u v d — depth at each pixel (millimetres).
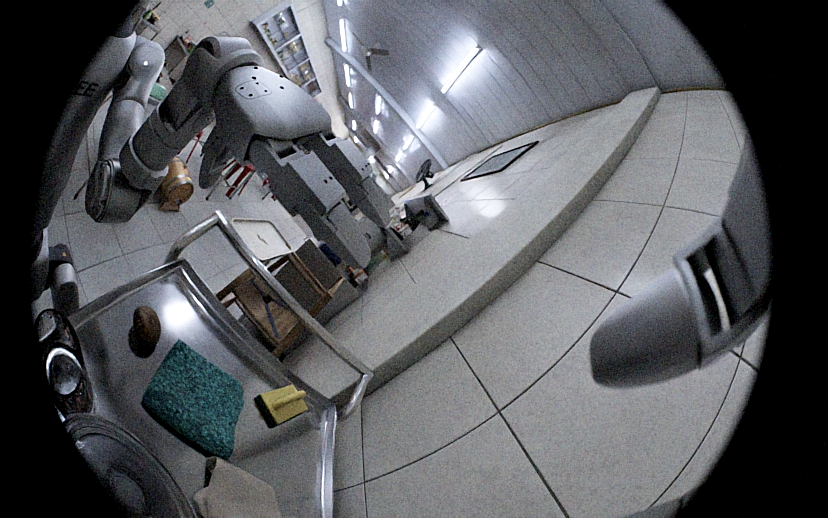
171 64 1333
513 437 259
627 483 79
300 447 307
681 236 217
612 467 115
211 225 357
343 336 1049
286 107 110
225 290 820
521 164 1353
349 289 1375
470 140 3527
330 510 213
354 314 1197
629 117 565
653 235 289
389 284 1210
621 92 852
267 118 98
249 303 893
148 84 90
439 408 402
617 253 355
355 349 715
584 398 226
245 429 246
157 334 186
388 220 196
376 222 189
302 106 123
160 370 165
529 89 1720
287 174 111
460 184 2195
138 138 86
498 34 1370
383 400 522
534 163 1189
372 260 2022
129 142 80
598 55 767
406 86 3664
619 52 563
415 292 768
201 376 227
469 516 180
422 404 438
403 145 6619
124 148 79
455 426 344
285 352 1412
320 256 1305
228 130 97
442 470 278
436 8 1511
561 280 440
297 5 2170
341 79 5955
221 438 175
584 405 218
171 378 176
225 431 193
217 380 250
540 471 185
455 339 546
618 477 96
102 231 486
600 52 729
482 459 258
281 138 109
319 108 140
